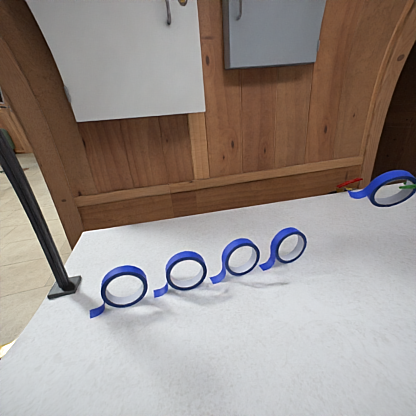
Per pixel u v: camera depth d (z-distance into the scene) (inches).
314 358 17.08
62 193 40.18
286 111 44.70
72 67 30.20
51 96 35.43
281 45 37.11
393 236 29.79
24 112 35.03
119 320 21.12
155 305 22.35
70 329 20.73
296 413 14.55
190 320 20.58
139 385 16.32
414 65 82.44
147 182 43.47
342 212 36.24
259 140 45.58
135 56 31.19
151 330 19.98
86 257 30.13
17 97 34.34
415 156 83.54
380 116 49.28
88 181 40.99
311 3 36.21
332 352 17.40
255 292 22.92
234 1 33.68
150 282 25.19
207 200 47.77
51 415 15.91
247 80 40.96
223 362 17.20
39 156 37.37
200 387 15.89
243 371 16.57
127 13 29.60
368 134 50.54
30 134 36.09
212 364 17.13
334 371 16.34
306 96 44.54
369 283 23.07
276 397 15.17
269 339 18.54
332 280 23.71
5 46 32.69
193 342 18.74
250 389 15.60
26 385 17.59
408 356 17.38
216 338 18.91
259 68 40.70
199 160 44.22
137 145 40.64
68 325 21.11
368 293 21.99
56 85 35.10
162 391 15.87
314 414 14.54
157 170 43.07
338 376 16.09
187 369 16.95
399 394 15.64
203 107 35.51
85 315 21.91
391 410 15.03
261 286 23.57
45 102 35.57
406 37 44.54
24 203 20.92
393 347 17.78
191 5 30.72
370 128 49.93
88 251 31.33
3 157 19.52
